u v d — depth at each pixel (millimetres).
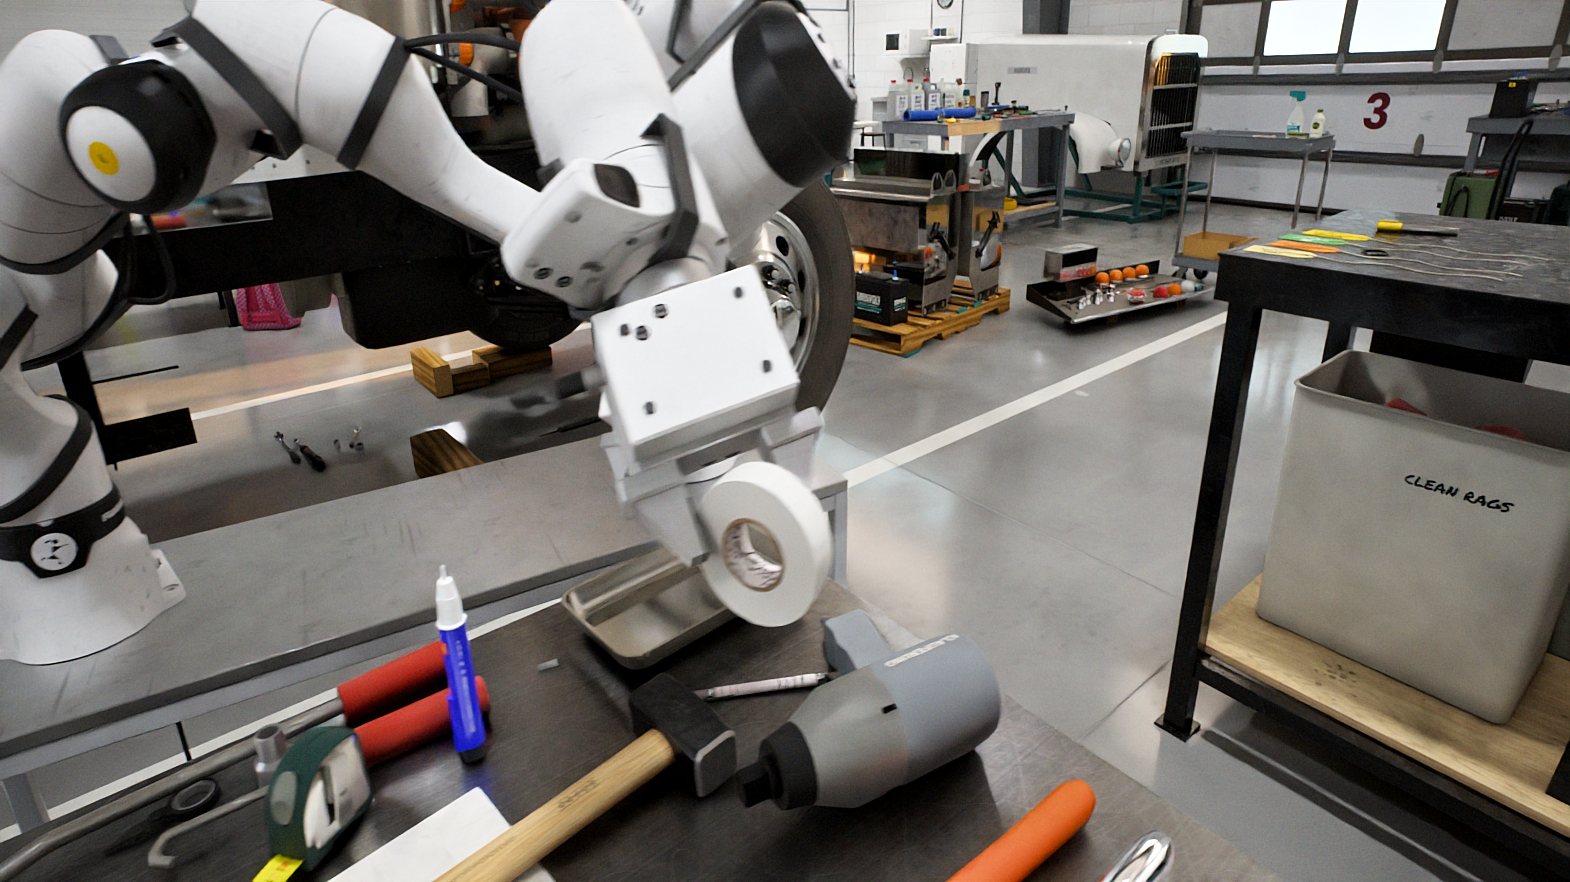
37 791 1158
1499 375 1895
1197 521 1838
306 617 984
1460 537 1663
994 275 5163
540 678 803
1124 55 7744
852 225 4977
